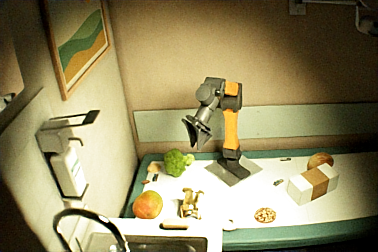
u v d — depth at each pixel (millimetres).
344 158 1699
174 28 1590
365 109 1692
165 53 1661
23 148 845
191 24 1572
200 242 1105
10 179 769
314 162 1615
